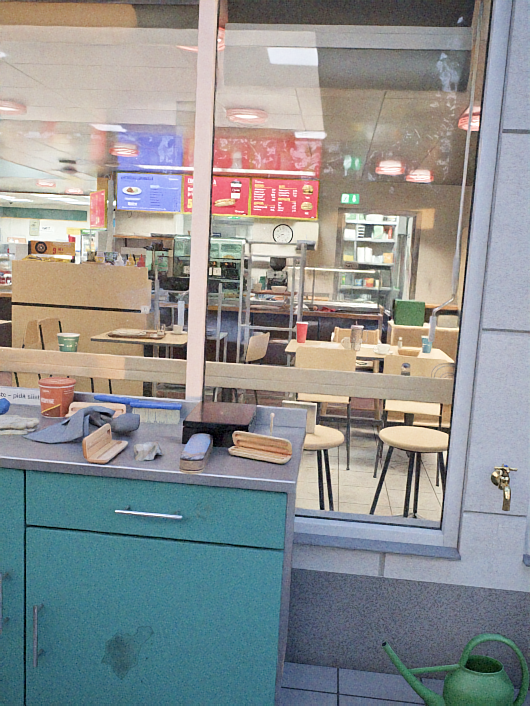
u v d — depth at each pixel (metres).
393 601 2.198
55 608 1.723
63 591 1.714
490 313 2.033
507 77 1.946
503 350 2.044
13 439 1.808
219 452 1.789
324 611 2.229
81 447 1.768
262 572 1.647
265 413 2.103
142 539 1.670
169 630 1.697
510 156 1.963
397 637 2.214
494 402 2.070
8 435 1.843
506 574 2.143
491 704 1.917
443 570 2.164
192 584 1.672
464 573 2.158
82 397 2.163
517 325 2.029
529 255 1.997
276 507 1.619
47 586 1.717
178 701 1.723
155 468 1.628
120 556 1.683
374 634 2.222
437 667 1.970
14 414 2.074
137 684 1.729
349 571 2.200
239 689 1.699
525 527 2.115
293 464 1.718
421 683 1.976
